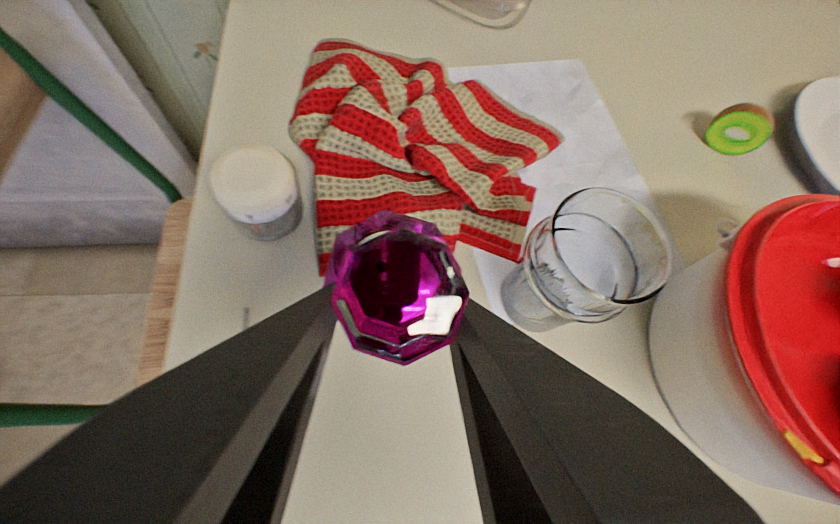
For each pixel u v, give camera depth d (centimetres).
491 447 8.1
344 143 33.8
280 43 41.2
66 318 96.7
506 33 46.6
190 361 6.3
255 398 5.6
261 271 31.6
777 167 44.2
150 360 54.6
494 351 7.4
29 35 49.7
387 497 26.8
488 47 45.3
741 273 25.3
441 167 33.3
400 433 28.4
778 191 42.8
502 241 35.3
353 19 44.0
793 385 25.8
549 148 38.7
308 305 8.8
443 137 38.8
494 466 7.8
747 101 47.9
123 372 93.9
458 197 34.4
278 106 38.1
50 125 64.2
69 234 97.0
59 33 49.8
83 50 52.3
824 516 30.3
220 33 67.5
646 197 39.9
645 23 51.1
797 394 25.6
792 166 44.6
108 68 55.1
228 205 27.5
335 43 40.5
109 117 63.4
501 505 7.4
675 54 49.5
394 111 36.8
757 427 24.3
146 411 5.1
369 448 27.8
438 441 28.6
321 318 8.8
